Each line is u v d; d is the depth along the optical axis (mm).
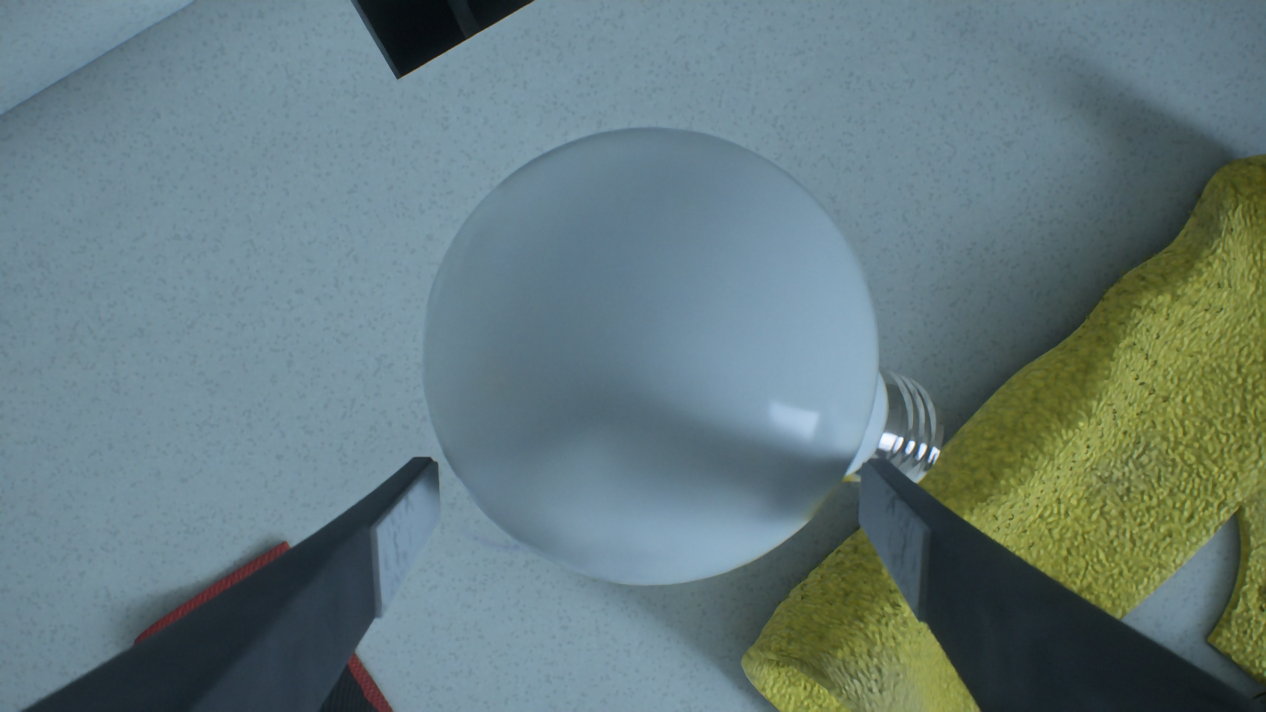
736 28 293
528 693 308
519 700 308
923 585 118
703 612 309
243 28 285
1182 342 296
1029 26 298
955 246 303
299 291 293
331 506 299
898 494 133
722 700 312
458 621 305
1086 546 310
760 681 298
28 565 295
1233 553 318
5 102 276
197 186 288
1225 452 306
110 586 298
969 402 308
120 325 290
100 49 278
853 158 298
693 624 309
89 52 276
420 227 293
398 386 297
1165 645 319
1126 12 299
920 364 306
